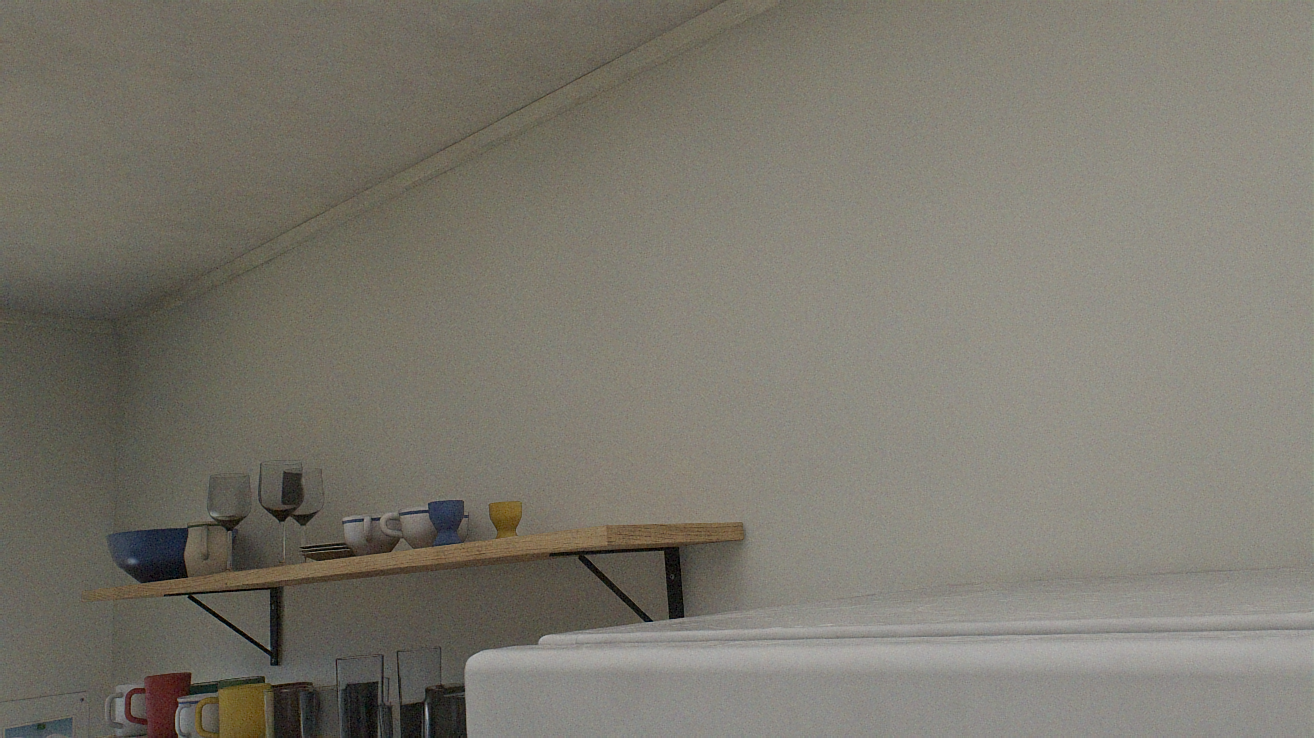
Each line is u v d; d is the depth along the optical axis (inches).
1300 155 36.86
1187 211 39.16
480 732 24.33
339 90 60.90
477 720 24.44
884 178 47.99
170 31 53.41
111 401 104.04
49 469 98.76
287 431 81.80
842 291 48.94
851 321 48.46
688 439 54.40
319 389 79.20
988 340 43.92
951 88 46.14
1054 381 41.90
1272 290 37.05
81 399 102.00
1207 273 38.51
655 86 58.35
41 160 67.15
